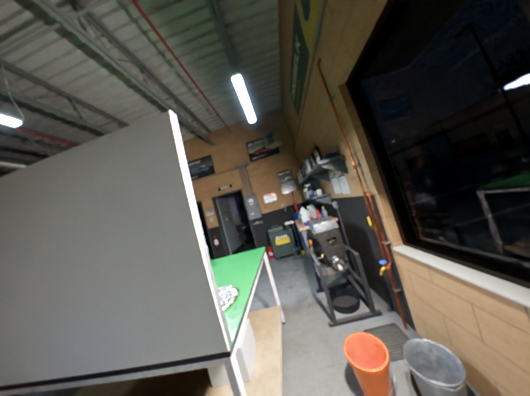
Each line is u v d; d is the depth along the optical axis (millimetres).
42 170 612
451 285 772
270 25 2312
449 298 802
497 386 649
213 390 967
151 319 527
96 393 1124
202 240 557
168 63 2436
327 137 1872
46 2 1202
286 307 1950
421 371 877
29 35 1613
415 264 999
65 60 1952
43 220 594
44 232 590
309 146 2792
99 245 564
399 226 1157
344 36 1024
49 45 1759
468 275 681
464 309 731
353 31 931
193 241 535
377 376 810
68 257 572
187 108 3481
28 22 1539
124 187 572
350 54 1027
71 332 549
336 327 1445
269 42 2585
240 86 2289
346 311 1556
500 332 594
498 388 647
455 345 832
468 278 665
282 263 3473
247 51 2626
